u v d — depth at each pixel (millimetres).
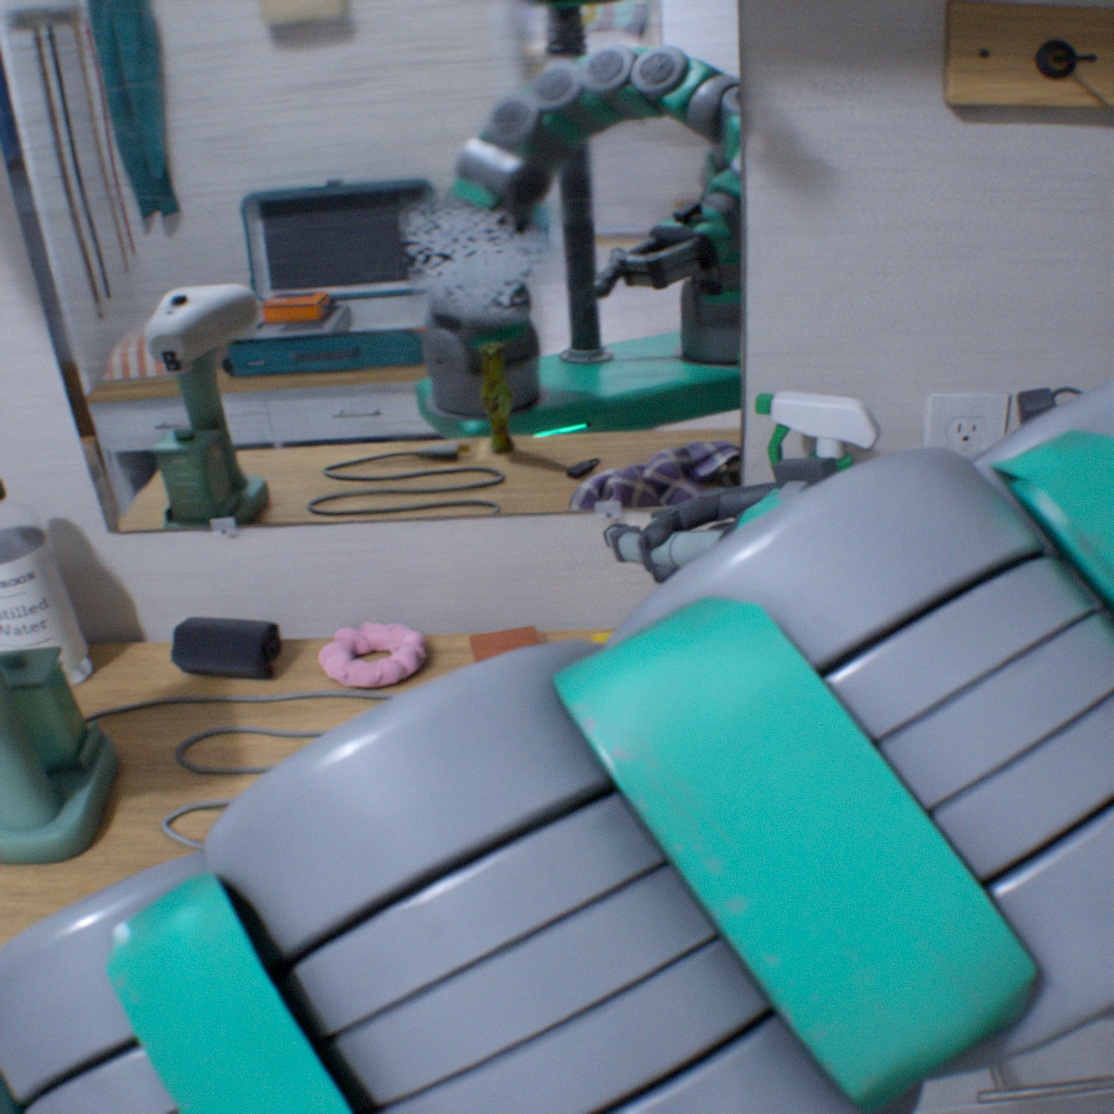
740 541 172
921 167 808
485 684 167
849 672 163
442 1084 148
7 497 986
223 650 963
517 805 158
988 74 749
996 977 141
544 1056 143
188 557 1019
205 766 873
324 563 1020
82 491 981
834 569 167
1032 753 154
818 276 860
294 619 1056
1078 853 148
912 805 150
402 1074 150
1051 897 147
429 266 856
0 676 738
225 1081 158
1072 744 155
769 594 168
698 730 157
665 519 610
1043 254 842
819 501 171
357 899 155
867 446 839
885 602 164
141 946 170
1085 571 185
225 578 1031
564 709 167
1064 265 847
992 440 931
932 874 146
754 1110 140
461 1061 146
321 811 160
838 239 843
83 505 989
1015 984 141
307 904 159
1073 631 167
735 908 147
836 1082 141
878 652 162
